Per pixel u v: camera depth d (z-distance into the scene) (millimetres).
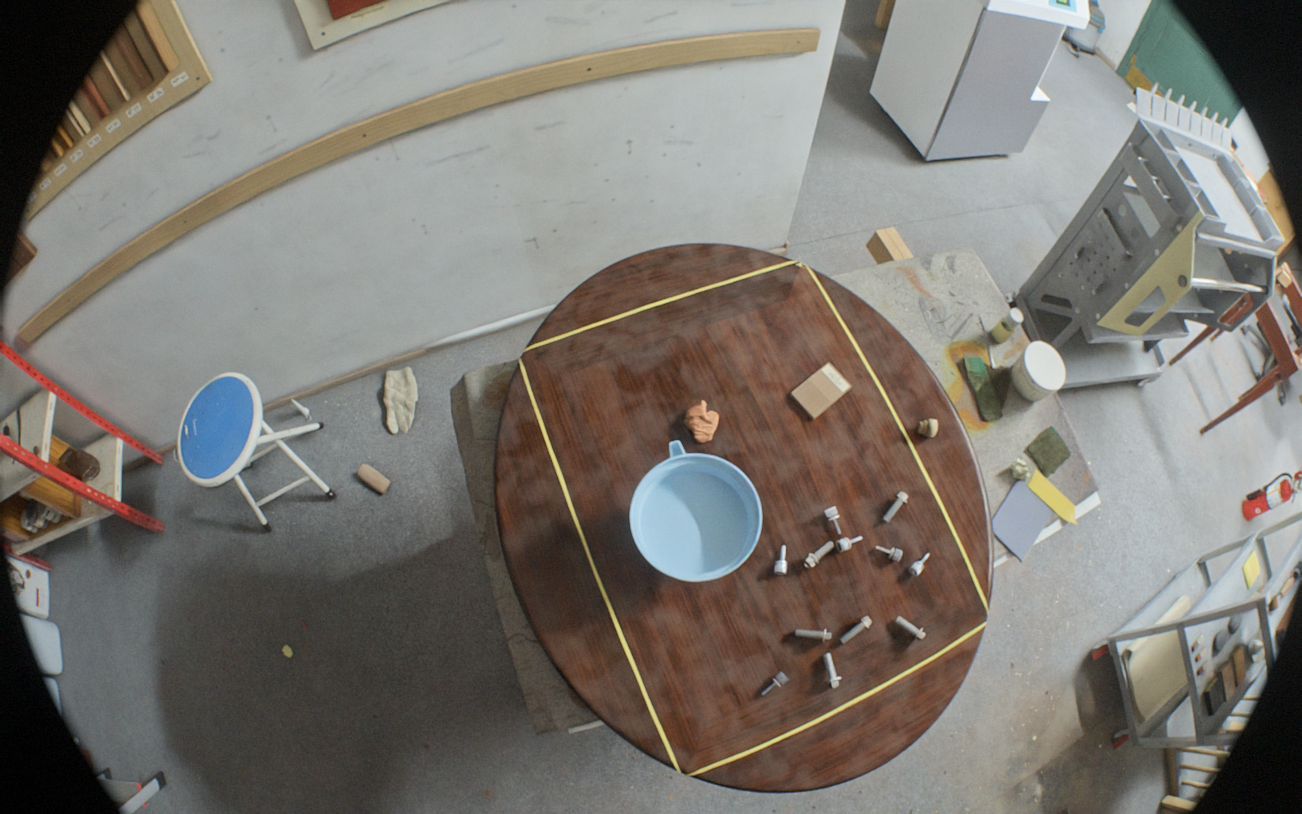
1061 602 1559
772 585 843
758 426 938
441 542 1658
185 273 1155
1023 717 1421
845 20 2780
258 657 1487
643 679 791
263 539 1641
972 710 1446
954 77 1792
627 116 1311
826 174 2221
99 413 1384
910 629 797
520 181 1397
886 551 849
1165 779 1233
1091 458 1751
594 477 906
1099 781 1288
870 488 898
